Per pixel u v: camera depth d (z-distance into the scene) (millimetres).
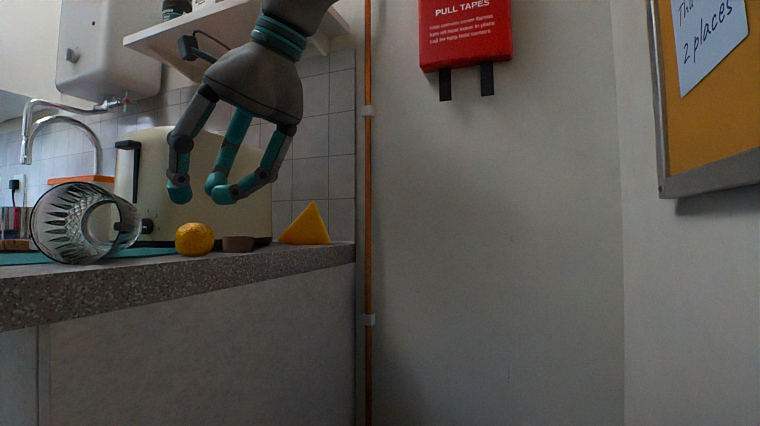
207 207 554
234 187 434
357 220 815
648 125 470
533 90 679
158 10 1055
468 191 721
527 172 679
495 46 670
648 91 464
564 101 657
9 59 1186
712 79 279
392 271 777
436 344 733
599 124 633
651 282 472
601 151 630
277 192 892
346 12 849
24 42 1226
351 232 808
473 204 716
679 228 382
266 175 425
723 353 293
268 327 530
